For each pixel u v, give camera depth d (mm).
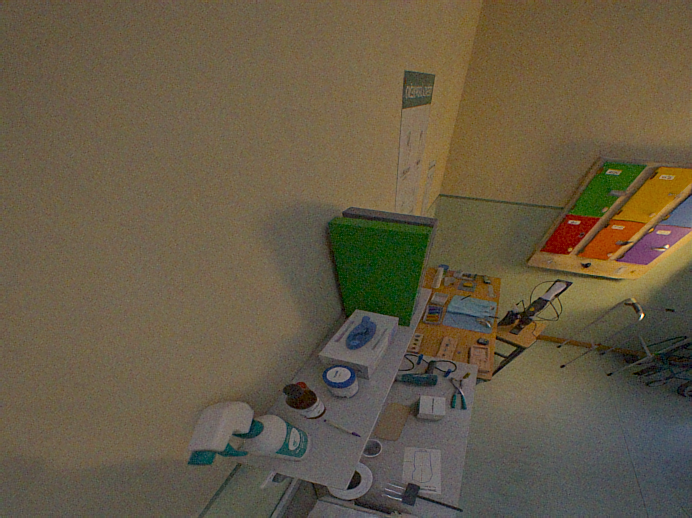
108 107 150
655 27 854
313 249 416
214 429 181
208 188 222
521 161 1265
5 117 121
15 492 171
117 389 209
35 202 138
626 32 874
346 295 556
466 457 1699
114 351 198
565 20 880
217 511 418
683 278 1623
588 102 1039
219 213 240
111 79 148
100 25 137
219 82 201
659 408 2021
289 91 266
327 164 372
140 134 168
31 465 174
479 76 1042
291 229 346
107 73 146
